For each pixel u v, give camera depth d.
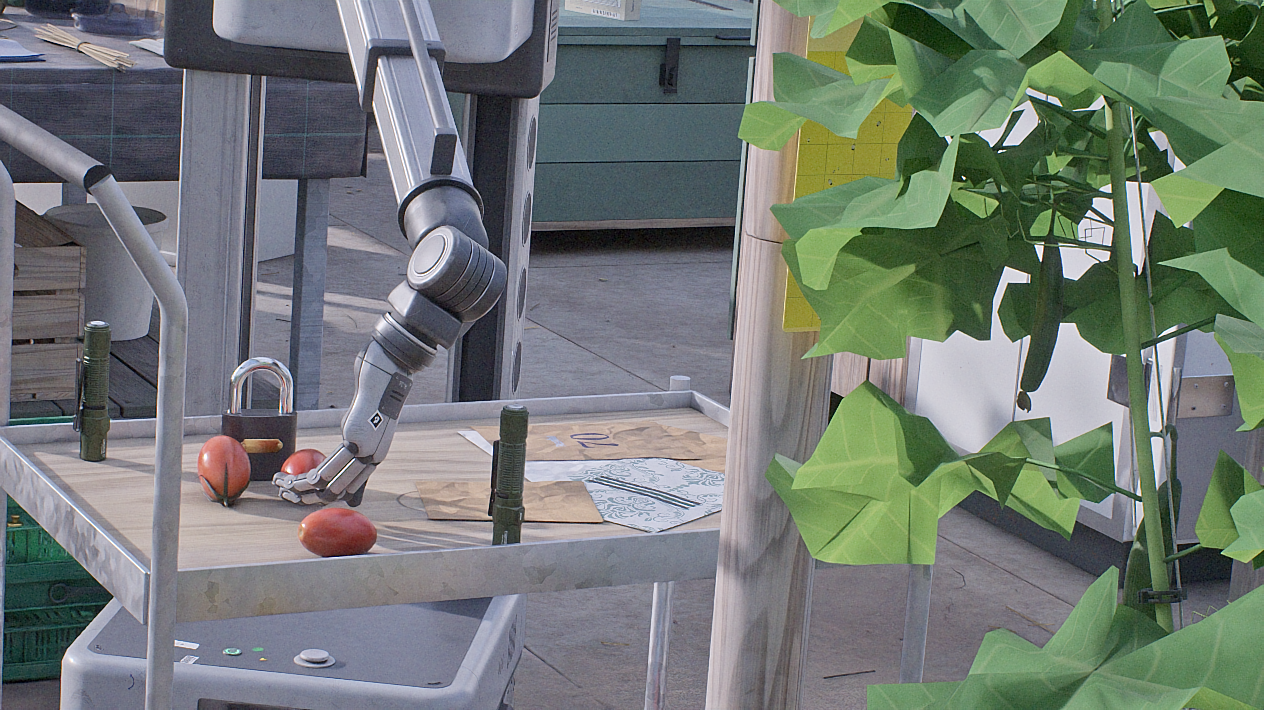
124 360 5.001
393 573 2.763
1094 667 1.863
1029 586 4.999
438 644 3.680
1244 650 1.813
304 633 3.684
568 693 4.331
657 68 7.327
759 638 2.479
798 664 2.500
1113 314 2.185
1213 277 1.715
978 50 1.864
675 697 4.347
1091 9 1.998
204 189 3.820
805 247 1.958
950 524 5.324
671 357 6.409
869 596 4.877
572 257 7.359
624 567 2.874
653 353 6.433
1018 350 5.203
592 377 6.185
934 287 2.102
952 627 4.758
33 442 3.099
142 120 4.551
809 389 2.438
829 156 2.350
